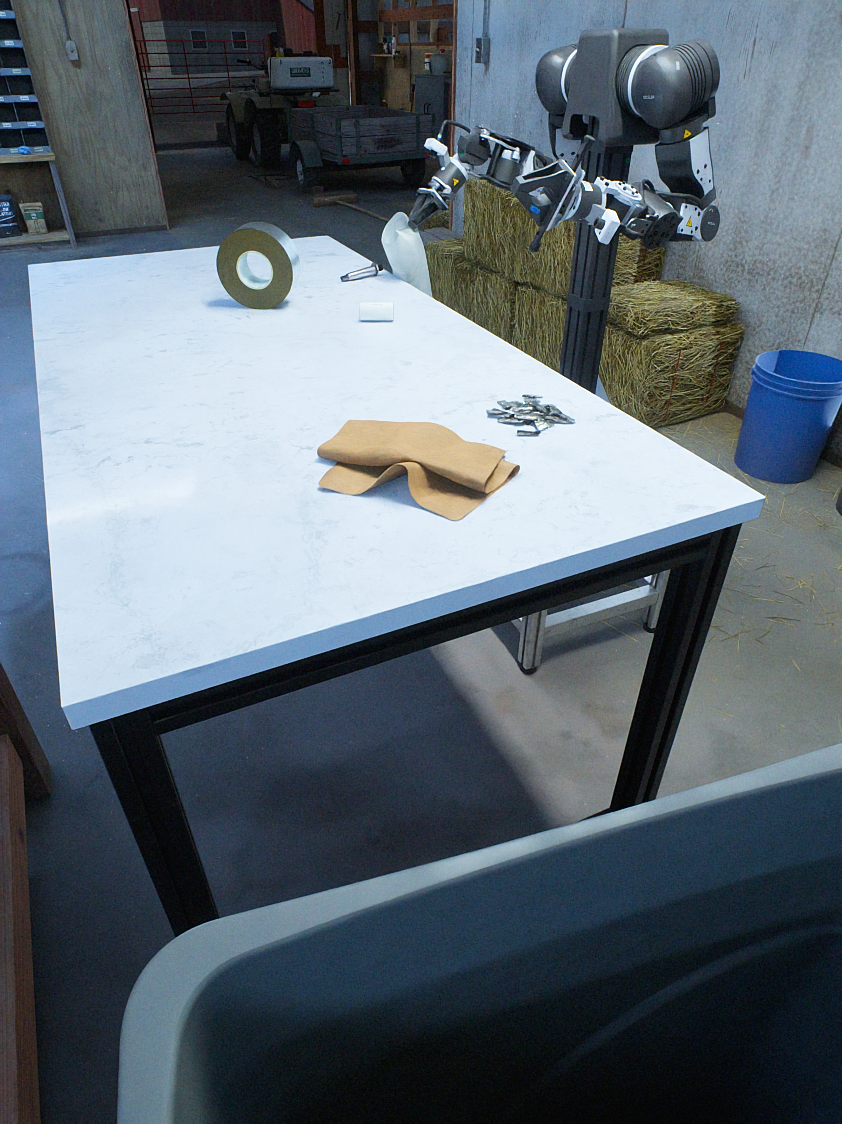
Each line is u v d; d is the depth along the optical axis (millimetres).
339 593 639
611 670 1705
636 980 508
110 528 726
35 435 2744
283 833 1354
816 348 2477
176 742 1532
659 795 1421
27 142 5116
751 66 2421
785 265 2500
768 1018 610
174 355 1133
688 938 492
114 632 597
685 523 737
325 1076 431
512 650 1763
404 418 939
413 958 388
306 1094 435
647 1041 568
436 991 420
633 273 2929
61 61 4970
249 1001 351
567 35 3146
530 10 3314
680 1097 681
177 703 588
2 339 3646
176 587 647
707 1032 594
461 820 1376
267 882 1275
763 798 408
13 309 4062
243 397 996
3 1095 850
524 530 722
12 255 5113
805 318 2484
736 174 2579
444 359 1115
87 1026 1088
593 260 1375
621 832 385
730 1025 598
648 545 730
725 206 2655
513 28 3453
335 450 828
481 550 693
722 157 2612
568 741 1532
